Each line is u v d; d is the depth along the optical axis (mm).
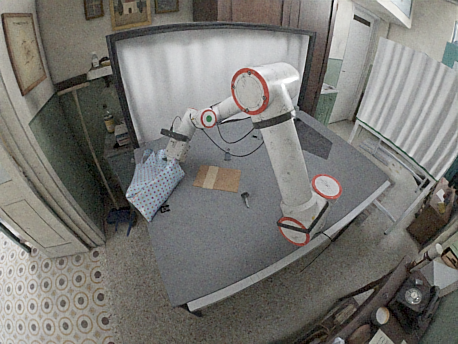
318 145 1145
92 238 1328
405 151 1152
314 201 511
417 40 1729
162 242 666
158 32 749
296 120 1370
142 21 1103
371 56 2394
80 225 1189
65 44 935
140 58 837
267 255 635
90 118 1388
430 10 1220
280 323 1019
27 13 529
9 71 503
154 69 914
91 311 971
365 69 2591
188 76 1025
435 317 329
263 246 663
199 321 1042
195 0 1100
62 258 1248
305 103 1678
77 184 1262
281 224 569
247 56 1077
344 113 3168
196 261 617
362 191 853
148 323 993
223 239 686
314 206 508
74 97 1153
